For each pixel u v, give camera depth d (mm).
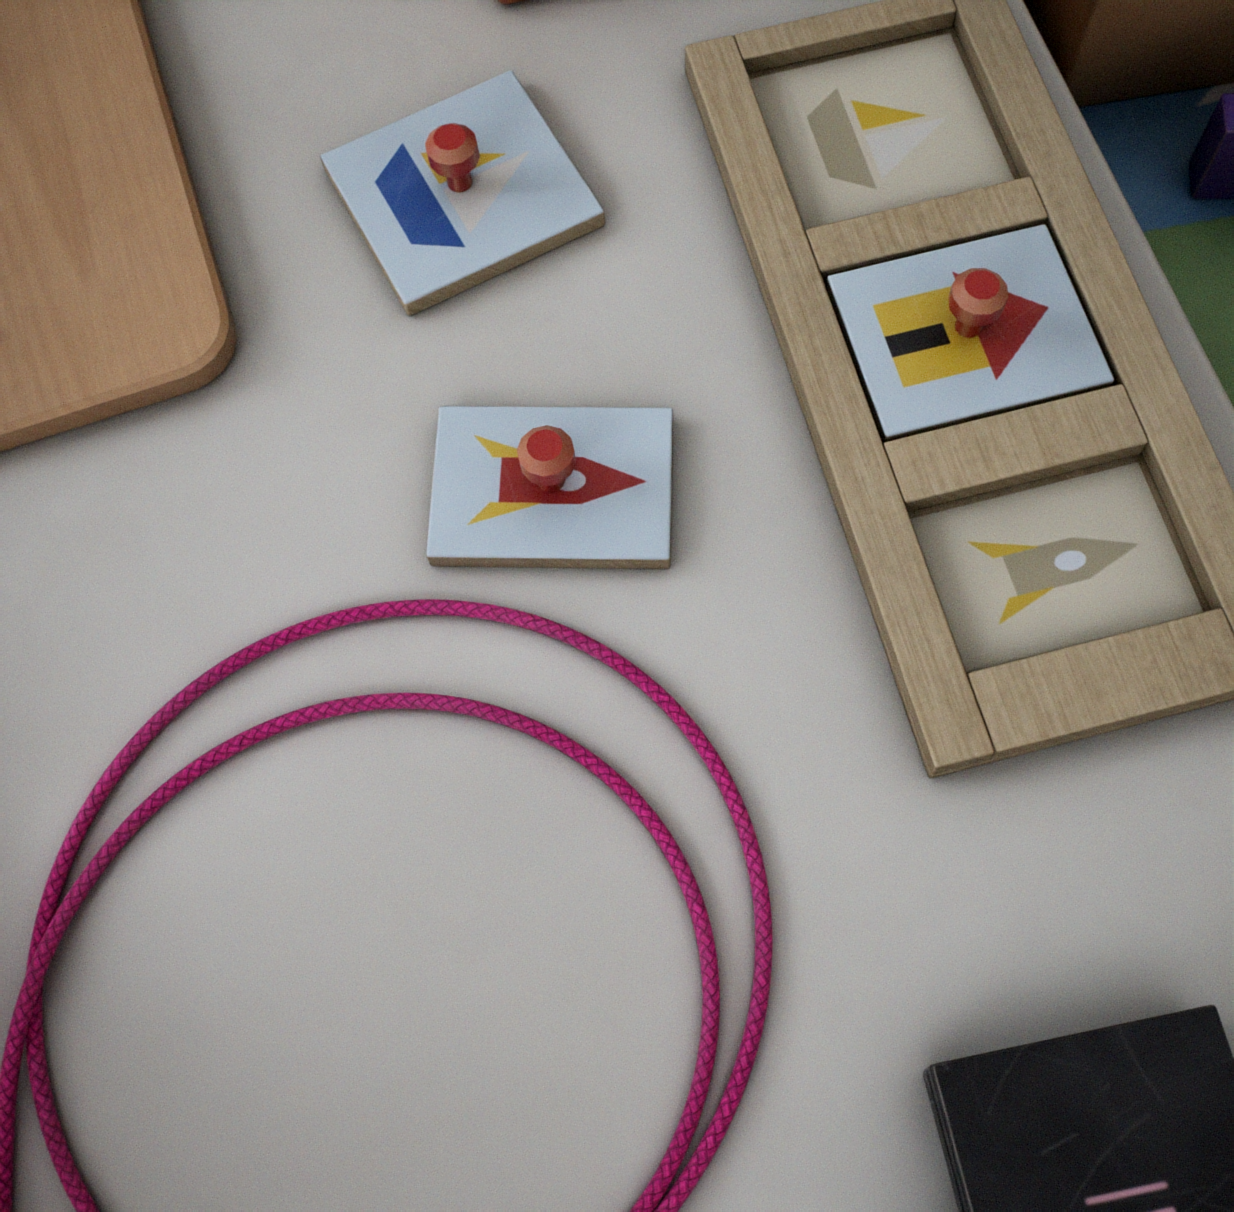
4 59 470
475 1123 356
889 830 379
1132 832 376
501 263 442
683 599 405
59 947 375
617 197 456
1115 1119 334
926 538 404
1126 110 583
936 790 382
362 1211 349
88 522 420
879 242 432
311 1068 362
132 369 425
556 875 377
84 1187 351
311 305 445
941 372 415
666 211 453
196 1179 353
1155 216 564
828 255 431
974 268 406
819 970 366
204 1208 351
